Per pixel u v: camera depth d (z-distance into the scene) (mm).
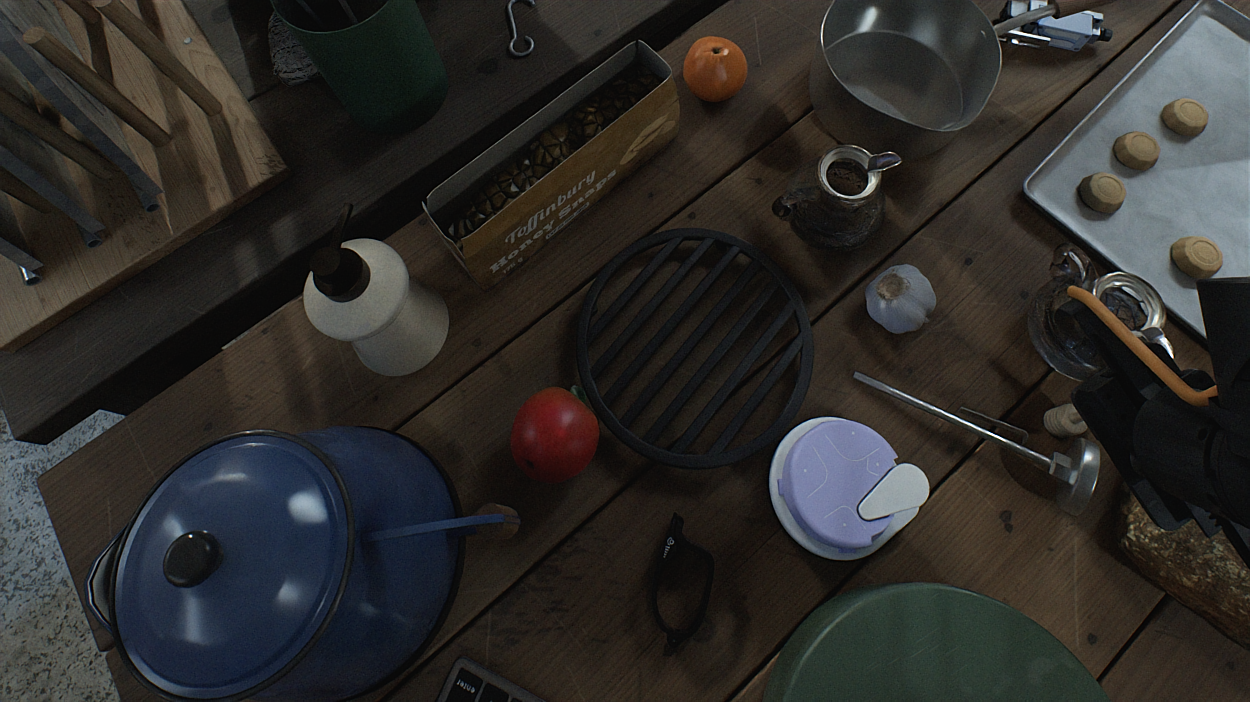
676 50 747
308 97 768
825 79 648
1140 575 529
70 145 659
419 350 579
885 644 442
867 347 607
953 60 714
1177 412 394
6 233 647
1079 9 646
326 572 388
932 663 437
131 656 377
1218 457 355
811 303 625
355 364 611
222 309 677
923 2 698
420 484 506
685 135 702
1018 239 646
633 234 658
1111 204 641
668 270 641
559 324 622
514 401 595
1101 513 547
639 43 622
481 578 538
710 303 627
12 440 1299
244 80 780
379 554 432
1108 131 688
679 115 712
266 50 797
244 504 390
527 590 534
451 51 790
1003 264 636
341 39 605
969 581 530
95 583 399
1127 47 764
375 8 733
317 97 768
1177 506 430
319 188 719
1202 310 358
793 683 435
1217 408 350
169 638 366
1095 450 527
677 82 729
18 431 623
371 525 431
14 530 1233
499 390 599
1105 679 502
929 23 712
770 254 646
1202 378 421
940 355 603
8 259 674
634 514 555
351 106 705
